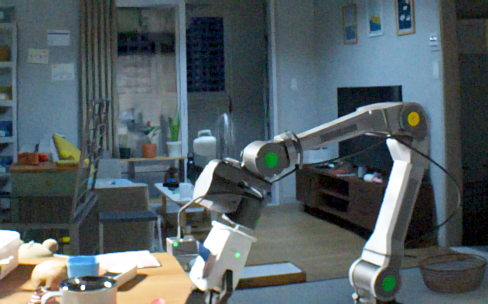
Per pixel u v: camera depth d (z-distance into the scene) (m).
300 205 6.595
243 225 1.041
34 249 1.842
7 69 6.294
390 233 1.126
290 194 6.735
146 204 4.172
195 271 1.060
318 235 5.181
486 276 3.677
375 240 1.149
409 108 1.143
